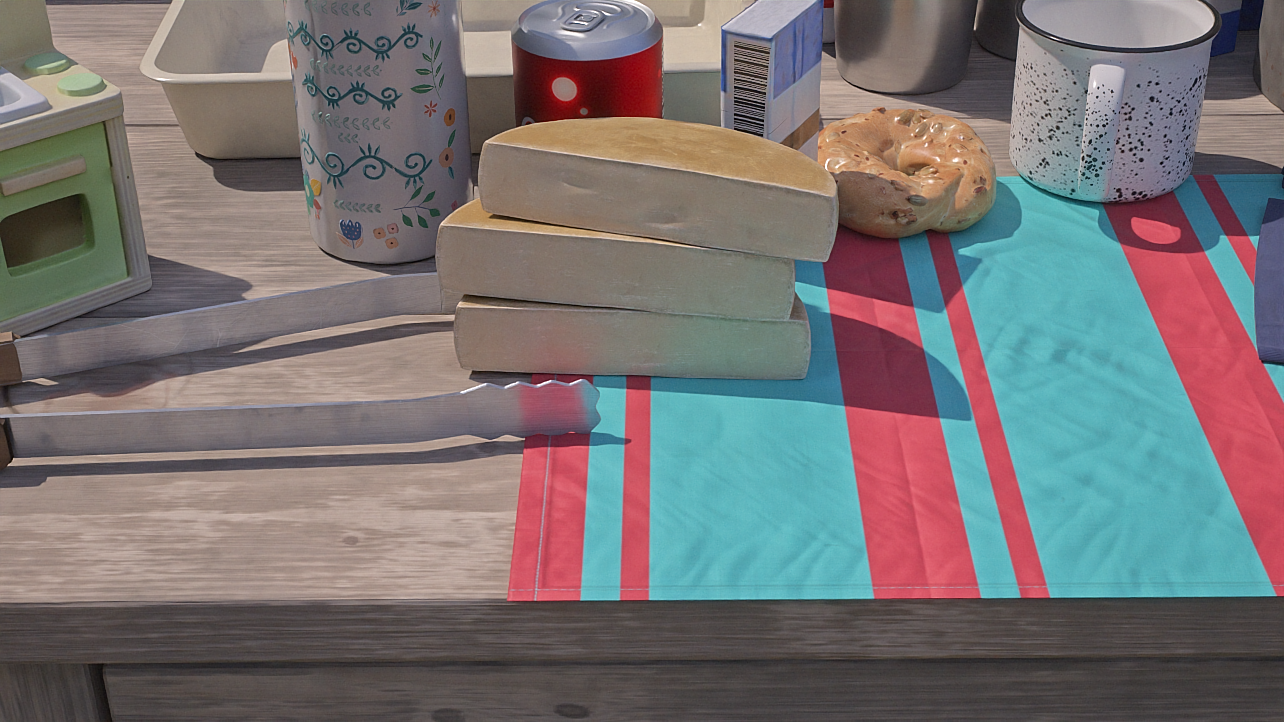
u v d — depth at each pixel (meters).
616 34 0.818
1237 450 0.699
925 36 0.967
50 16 1.103
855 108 0.974
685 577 0.638
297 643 0.644
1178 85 0.842
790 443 0.707
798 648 0.644
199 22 0.996
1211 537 0.653
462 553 0.655
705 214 0.714
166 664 0.679
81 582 0.644
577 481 0.688
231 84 0.897
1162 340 0.767
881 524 0.662
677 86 0.905
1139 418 0.718
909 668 0.674
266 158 0.932
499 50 1.041
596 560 0.647
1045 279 0.812
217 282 0.824
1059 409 0.724
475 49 1.043
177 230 0.867
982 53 1.035
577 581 0.637
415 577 0.644
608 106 0.820
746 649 0.644
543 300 0.738
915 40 0.967
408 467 0.701
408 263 0.836
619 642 0.643
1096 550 0.648
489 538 0.662
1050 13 0.896
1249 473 0.686
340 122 0.799
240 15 1.060
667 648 0.644
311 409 0.697
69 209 0.787
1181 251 0.832
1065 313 0.787
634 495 0.680
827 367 0.753
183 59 0.955
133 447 0.703
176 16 0.959
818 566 0.642
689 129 0.761
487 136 0.922
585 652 0.645
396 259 0.831
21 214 0.773
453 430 0.708
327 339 0.781
